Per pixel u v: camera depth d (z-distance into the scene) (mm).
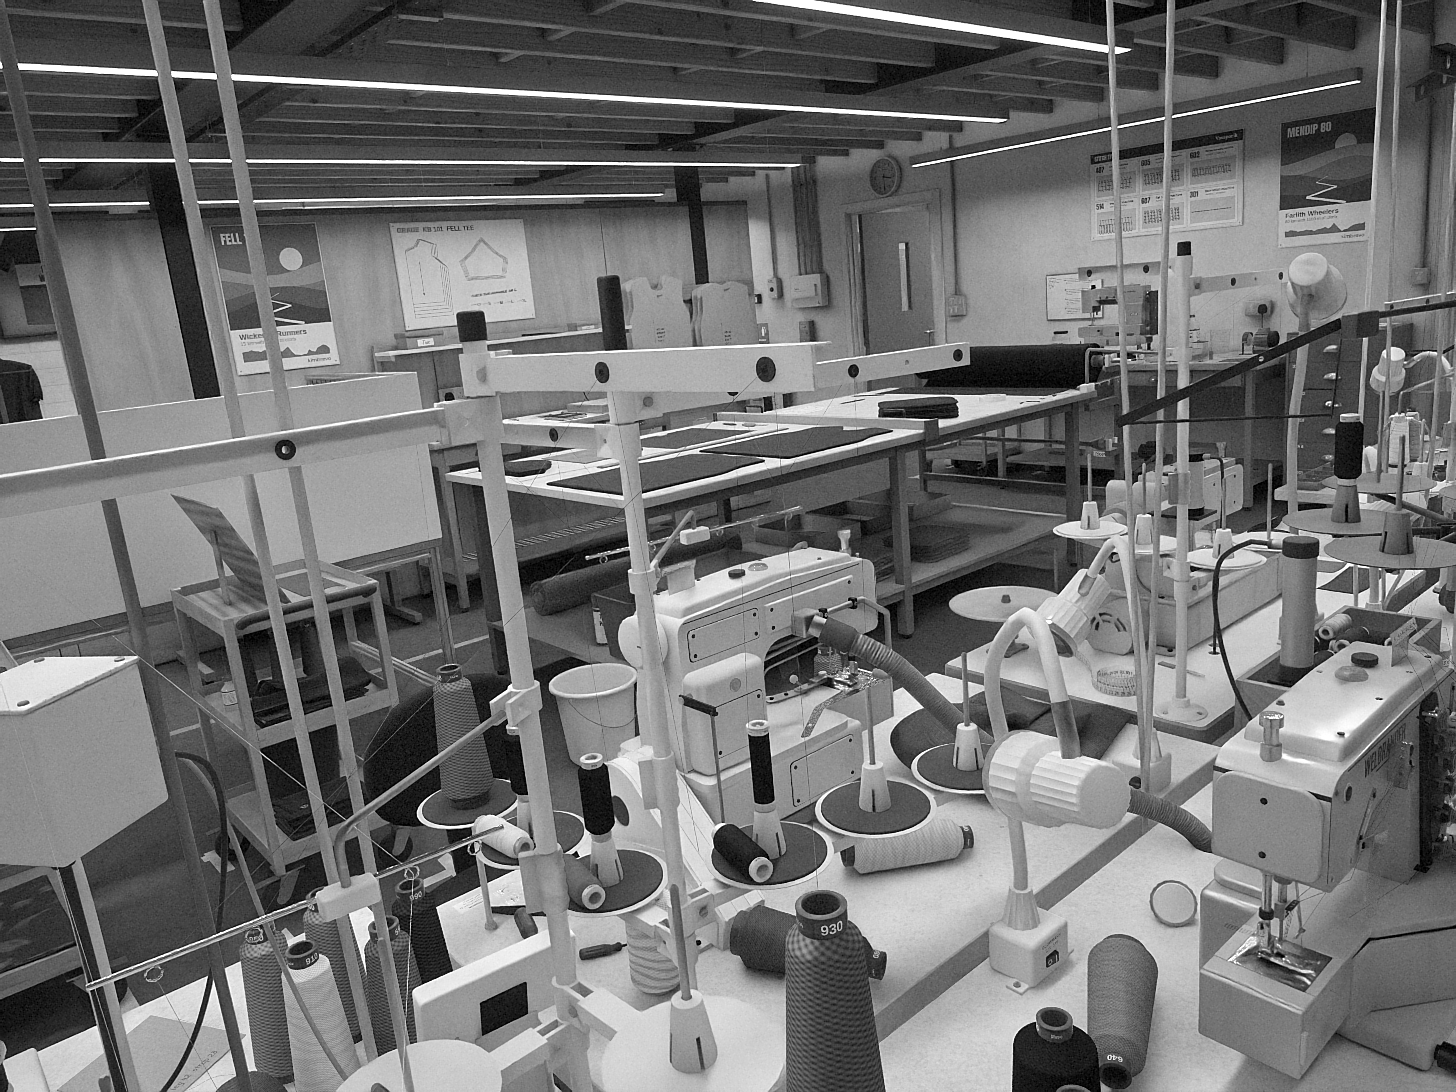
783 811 1371
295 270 5239
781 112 6094
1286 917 908
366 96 4826
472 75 3468
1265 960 922
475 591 5872
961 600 2030
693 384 545
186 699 4527
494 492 721
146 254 4804
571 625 4258
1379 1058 948
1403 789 982
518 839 1093
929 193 7979
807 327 9178
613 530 6168
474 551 5953
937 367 1031
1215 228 6465
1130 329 6574
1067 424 5121
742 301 7045
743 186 9486
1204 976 916
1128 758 1460
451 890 1873
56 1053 1124
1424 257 5669
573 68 4674
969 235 7809
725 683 1298
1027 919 1102
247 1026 1141
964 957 1169
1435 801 1029
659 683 907
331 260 5355
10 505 541
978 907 1235
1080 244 7160
